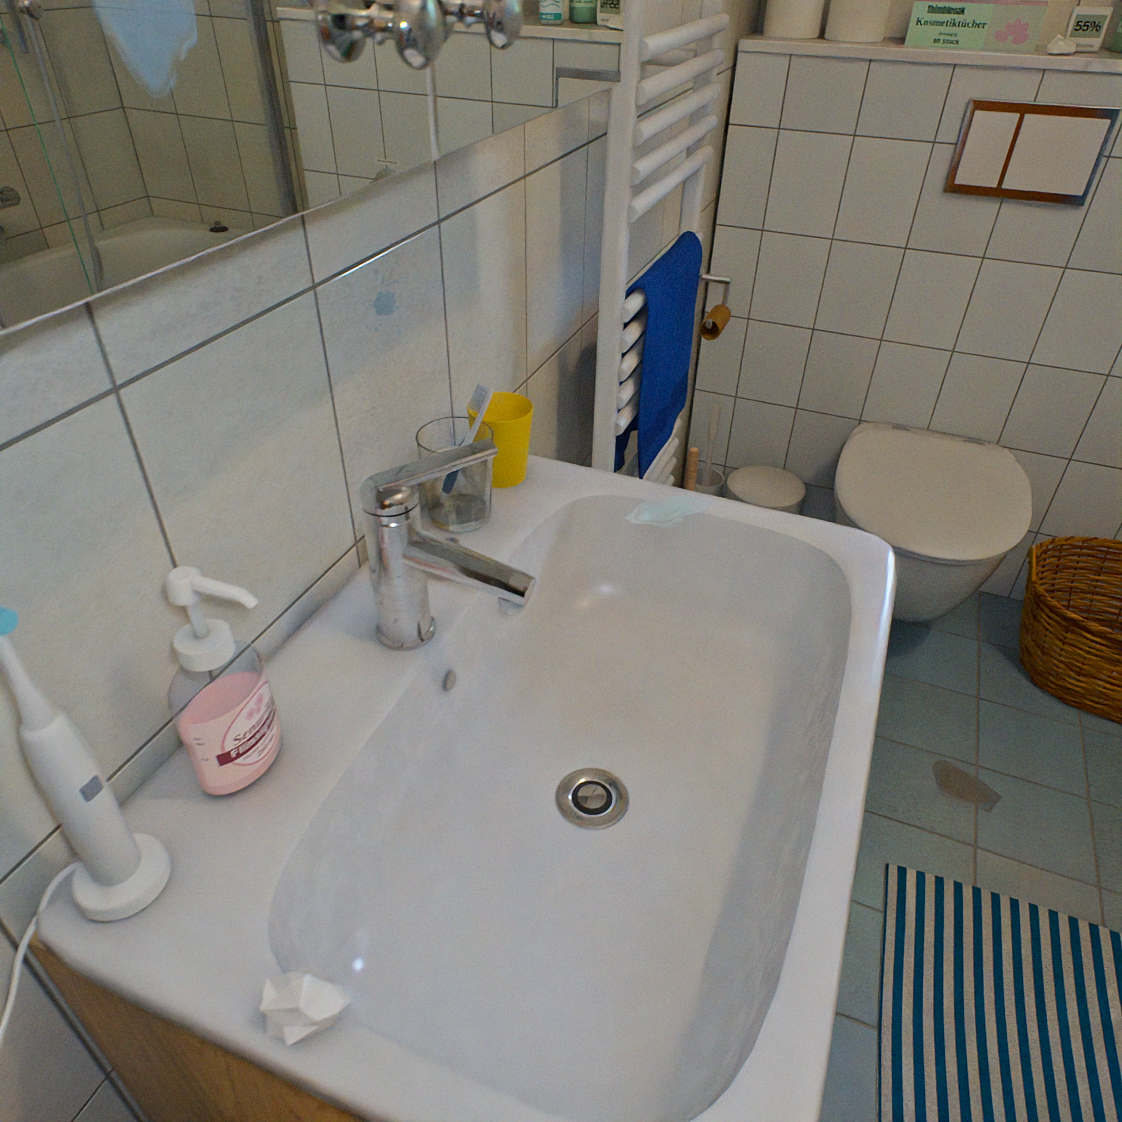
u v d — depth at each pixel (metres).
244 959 0.496
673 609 0.932
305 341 0.664
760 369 2.021
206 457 0.594
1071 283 1.679
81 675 0.539
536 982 0.623
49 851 0.552
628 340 1.116
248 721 0.561
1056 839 1.551
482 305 0.933
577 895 0.682
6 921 0.534
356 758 0.624
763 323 1.957
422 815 0.719
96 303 0.484
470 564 0.640
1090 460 1.851
